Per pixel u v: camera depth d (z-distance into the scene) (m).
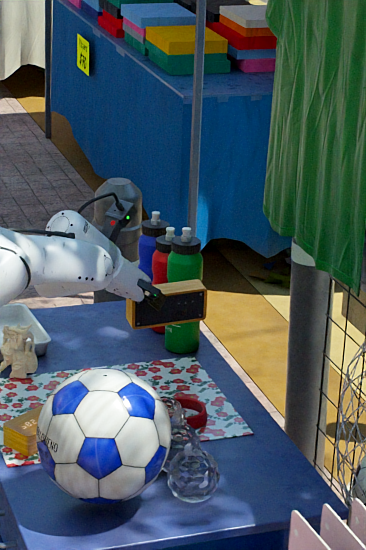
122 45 5.509
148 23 5.310
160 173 5.090
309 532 0.591
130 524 2.138
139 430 2.056
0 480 2.249
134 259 3.363
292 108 2.771
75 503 2.190
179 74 5.070
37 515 2.151
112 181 3.320
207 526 2.141
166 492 2.233
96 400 2.058
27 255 2.023
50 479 2.257
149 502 2.202
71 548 2.068
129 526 2.132
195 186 4.741
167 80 4.978
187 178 4.893
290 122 2.785
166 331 2.735
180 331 2.711
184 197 4.919
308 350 3.613
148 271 2.868
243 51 5.129
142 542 2.093
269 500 2.222
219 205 4.979
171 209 5.019
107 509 2.177
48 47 6.692
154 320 2.531
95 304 2.954
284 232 2.863
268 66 5.169
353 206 2.549
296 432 3.715
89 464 2.042
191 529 2.131
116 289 2.428
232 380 2.632
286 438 2.422
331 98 2.591
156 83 5.061
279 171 2.864
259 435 2.428
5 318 2.846
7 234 2.076
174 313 2.539
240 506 2.201
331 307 3.598
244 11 5.232
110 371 2.120
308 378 3.644
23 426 2.335
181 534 2.117
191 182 4.735
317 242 2.714
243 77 5.070
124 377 2.109
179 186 4.911
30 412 2.385
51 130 6.881
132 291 2.413
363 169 2.486
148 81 5.155
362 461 2.464
